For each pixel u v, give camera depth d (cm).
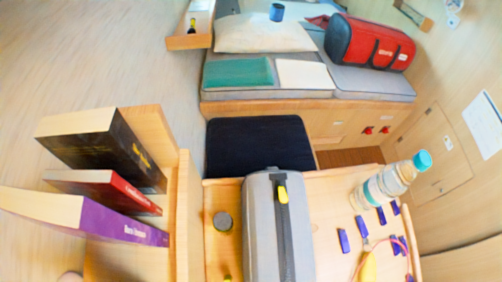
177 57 80.3
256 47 99.4
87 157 17.7
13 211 8.0
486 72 44.9
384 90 98.8
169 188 29.9
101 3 33.2
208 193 40.8
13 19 12.5
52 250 17.4
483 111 51.1
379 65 99.4
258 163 84.4
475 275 35.1
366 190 33.9
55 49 22.6
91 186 15.4
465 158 65.3
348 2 160.6
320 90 95.0
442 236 74.7
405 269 30.1
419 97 101.1
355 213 38.6
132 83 46.7
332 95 102.0
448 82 74.3
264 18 102.5
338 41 95.8
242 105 95.9
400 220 36.9
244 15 104.7
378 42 86.1
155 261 23.7
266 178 30.0
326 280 31.1
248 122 96.8
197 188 35.3
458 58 62.8
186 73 90.3
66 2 23.1
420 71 96.3
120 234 13.2
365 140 139.6
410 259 31.2
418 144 105.2
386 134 134.9
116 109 15.8
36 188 18.0
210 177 81.9
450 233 68.7
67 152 16.5
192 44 68.7
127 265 22.8
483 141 52.1
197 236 30.3
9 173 13.9
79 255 22.2
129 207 22.1
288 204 27.7
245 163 84.4
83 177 14.8
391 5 98.9
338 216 38.4
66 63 25.4
